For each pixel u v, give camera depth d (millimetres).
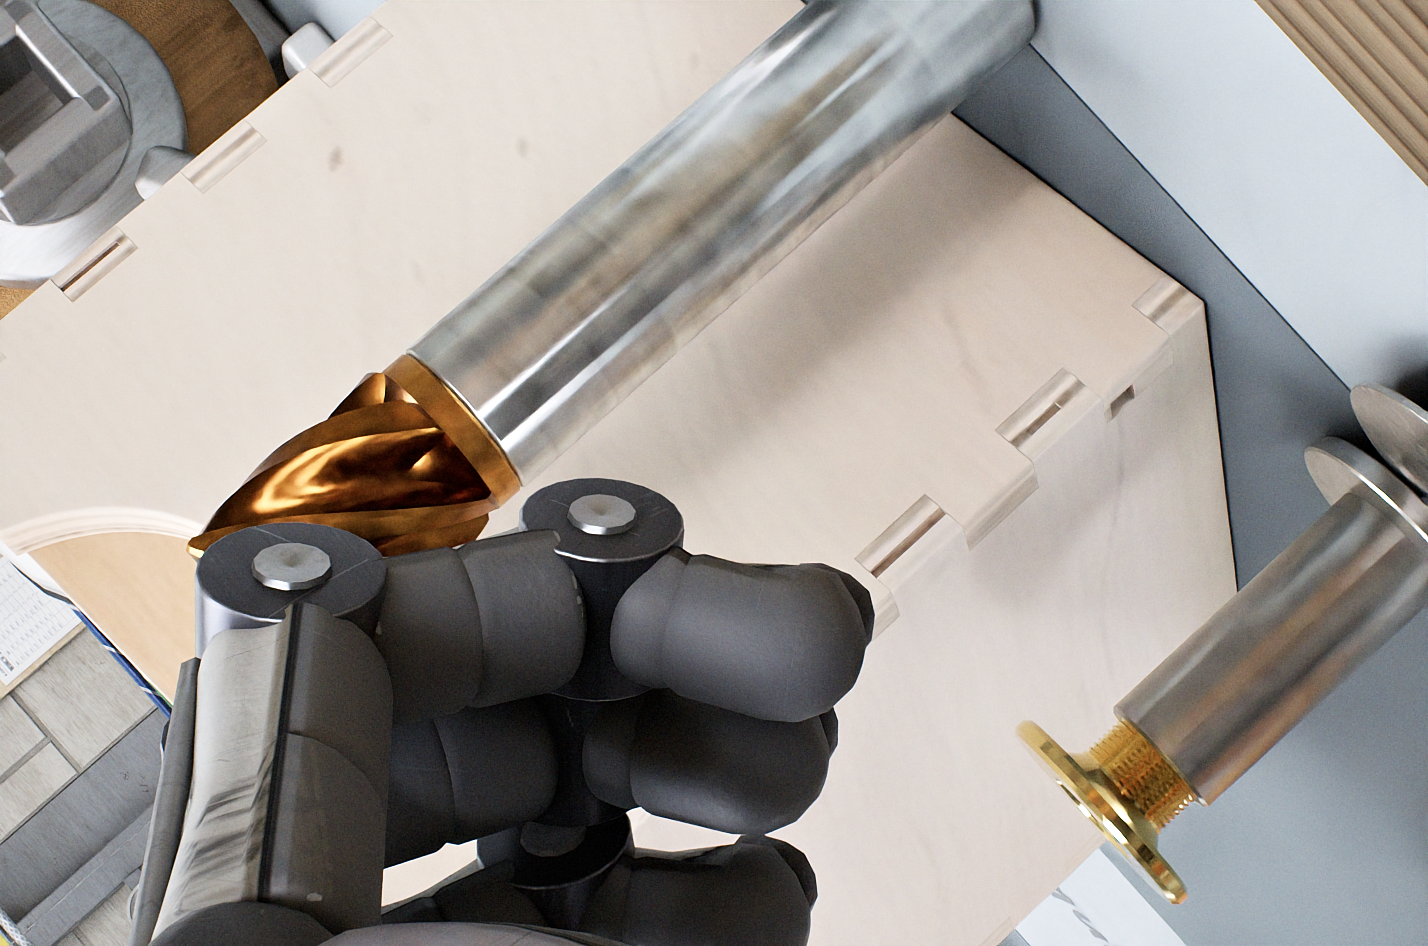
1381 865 424
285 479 279
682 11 359
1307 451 311
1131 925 622
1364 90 255
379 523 275
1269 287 300
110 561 397
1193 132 288
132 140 620
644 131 350
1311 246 284
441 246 348
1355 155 261
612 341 281
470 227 349
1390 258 271
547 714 191
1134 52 285
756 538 315
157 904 151
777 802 188
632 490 188
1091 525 334
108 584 400
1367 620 302
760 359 328
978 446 314
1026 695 354
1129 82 292
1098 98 301
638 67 356
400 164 357
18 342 357
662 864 195
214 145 367
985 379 319
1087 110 305
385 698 168
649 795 191
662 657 181
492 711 189
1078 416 313
